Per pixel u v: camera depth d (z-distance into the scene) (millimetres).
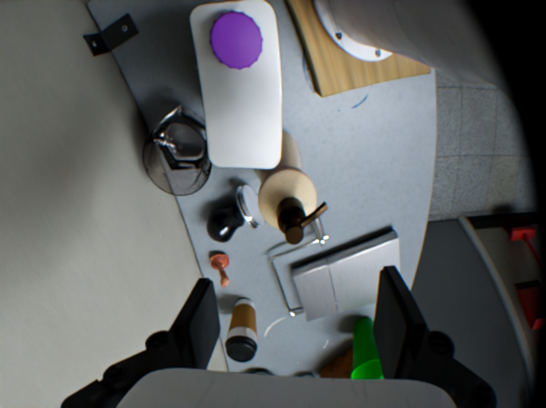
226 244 431
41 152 204
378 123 178
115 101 303
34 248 195
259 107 146
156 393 68
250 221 319
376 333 71
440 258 504
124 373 101
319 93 202
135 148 332
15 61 181
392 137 173
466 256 379
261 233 382
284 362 552
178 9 226
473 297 306
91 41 265
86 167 249
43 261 201
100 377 246
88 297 240
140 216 327
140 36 269
